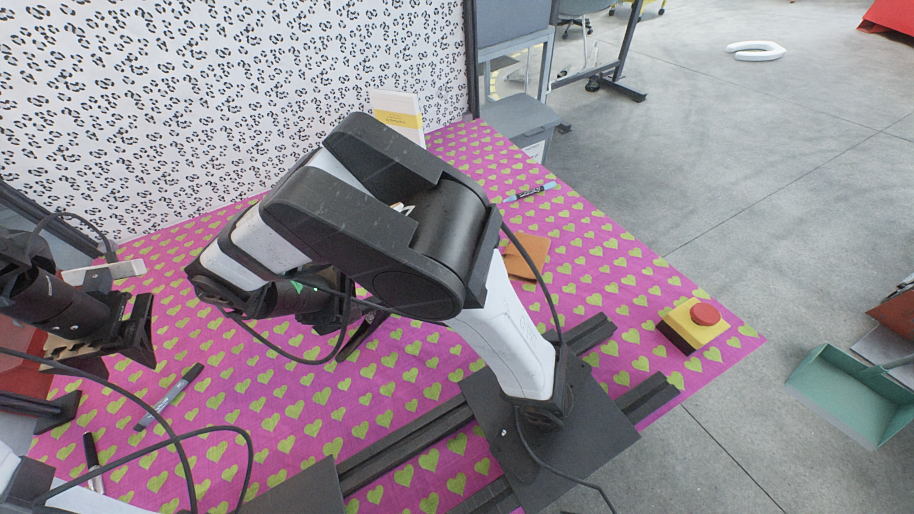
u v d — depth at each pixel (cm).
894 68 249.7
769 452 106.3
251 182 93.5
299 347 62.4
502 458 42.5
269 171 93.8
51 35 58.8
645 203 185.1
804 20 325.7
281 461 50.0
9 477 20.7
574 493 104.8
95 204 79.5
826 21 318.6
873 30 290.3
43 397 108.6
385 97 84.5
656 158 210.1
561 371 34.5
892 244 151.1
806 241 157.2
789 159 196.0
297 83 82.0
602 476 106.8
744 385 119.7
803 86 246.9
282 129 87.7
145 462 52.0
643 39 338.1
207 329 67.3
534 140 158.0
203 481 49.4
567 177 207.3
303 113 87.4
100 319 42.6
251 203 94.2
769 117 225.9
